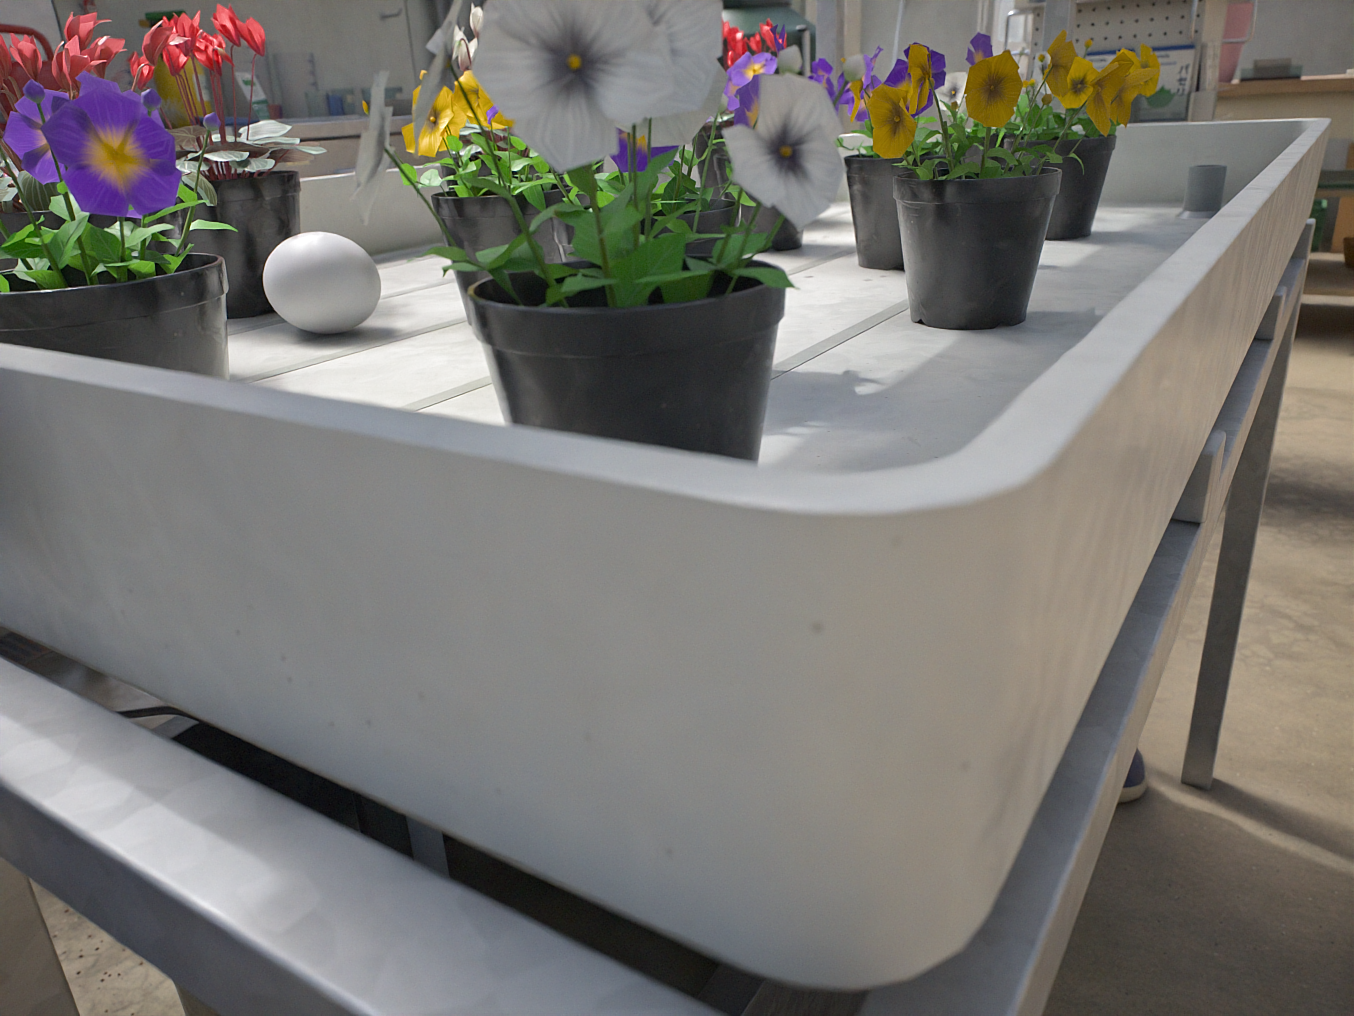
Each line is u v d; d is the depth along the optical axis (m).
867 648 0.130
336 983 0.174
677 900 0.165
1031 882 0.231
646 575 0.140
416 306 0.720
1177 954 0.973
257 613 0.206
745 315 0.254
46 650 1.672
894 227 0.736
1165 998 0.928
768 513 0.125
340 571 0.182
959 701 0.137
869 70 0.696
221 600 0.212
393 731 0.194
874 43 5.675
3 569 0.275
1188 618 1.572
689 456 0.141
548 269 0.291
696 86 0.232
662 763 0.154
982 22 5.377
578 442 0.149
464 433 0.156
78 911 0.233
